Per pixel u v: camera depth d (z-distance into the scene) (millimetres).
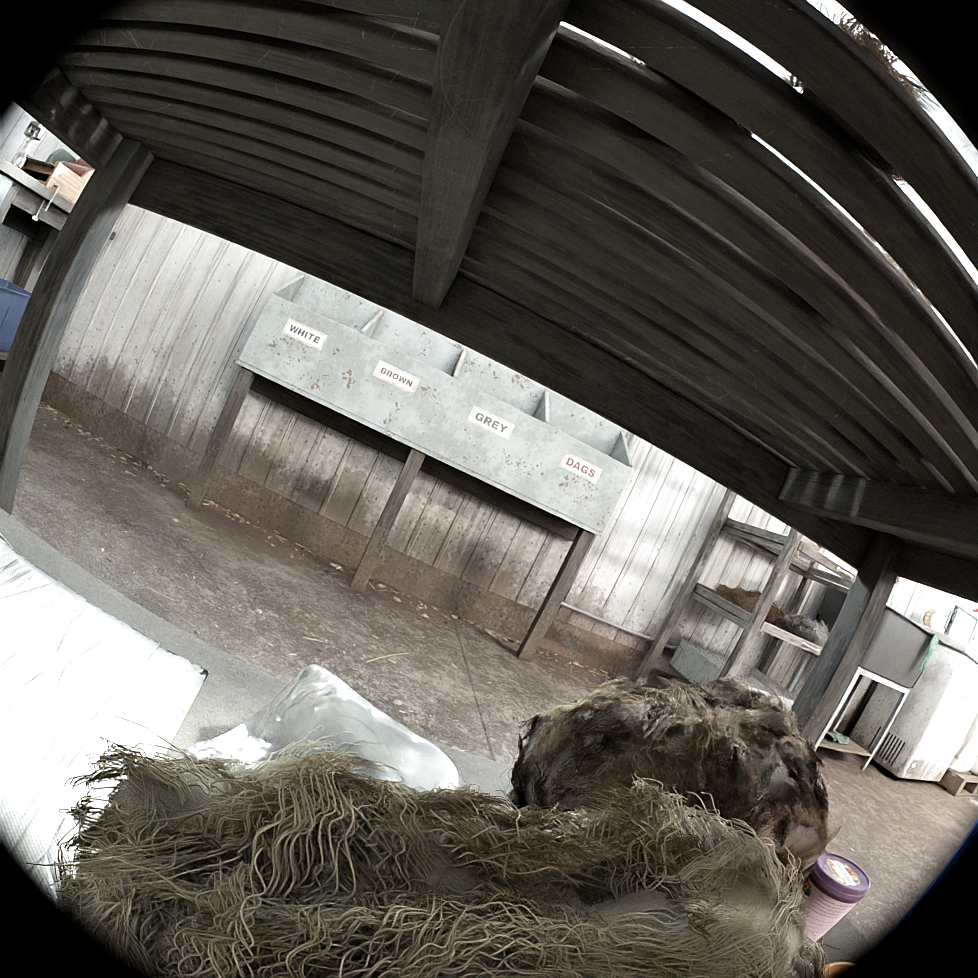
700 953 129
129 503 1463
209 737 483
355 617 1626
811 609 2468
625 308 589
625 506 2244
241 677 636
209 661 627
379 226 663
